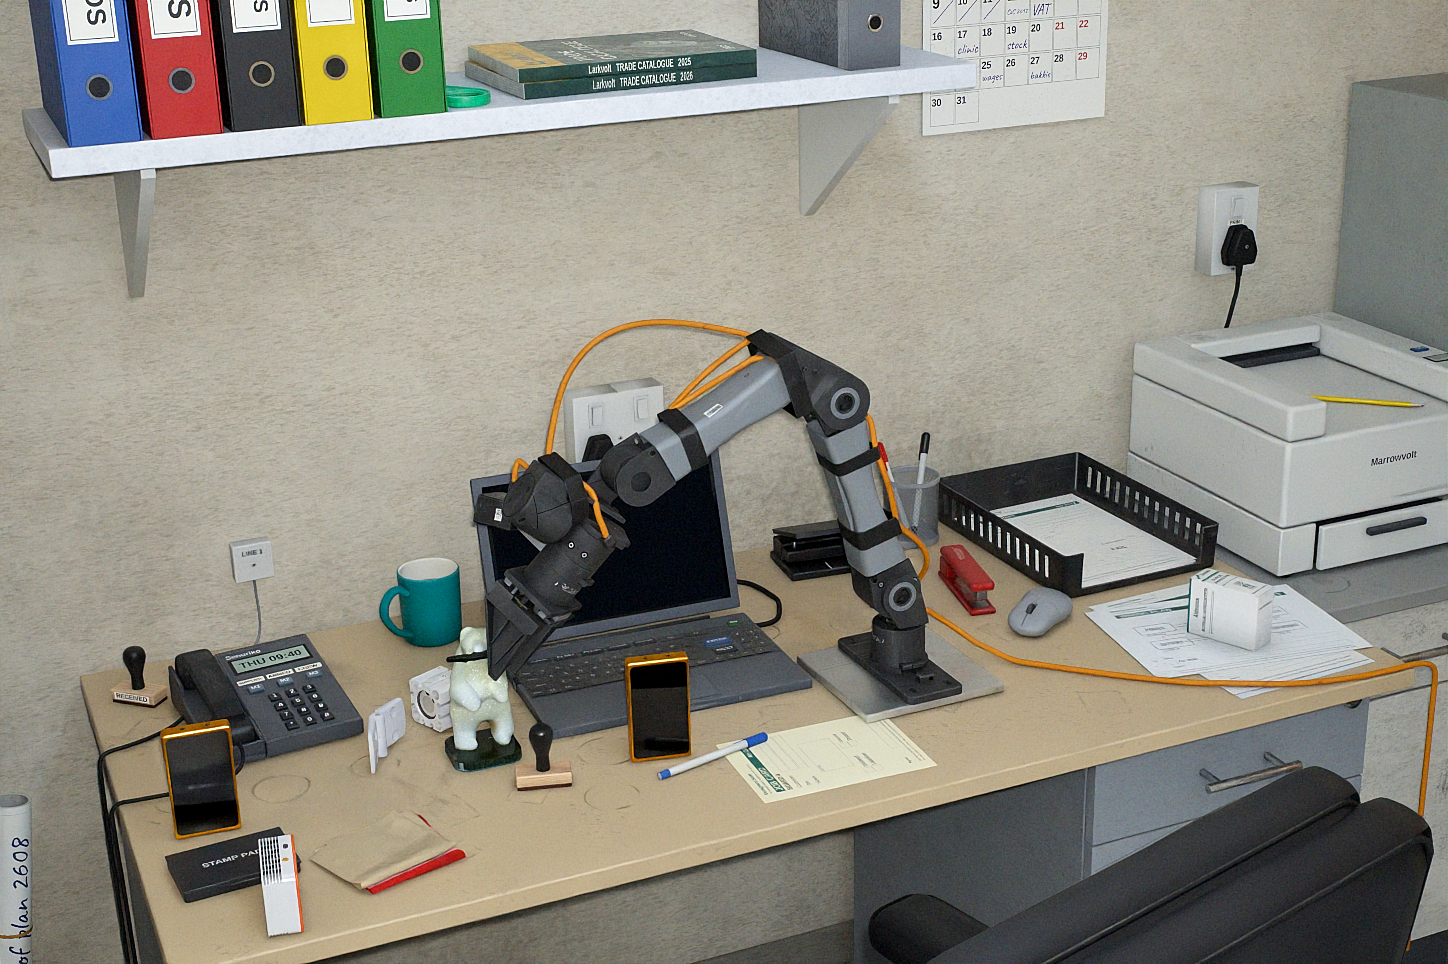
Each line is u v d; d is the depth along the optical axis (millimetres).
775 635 2581
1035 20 2797
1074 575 2654
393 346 2568
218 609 2580
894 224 2812
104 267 2391
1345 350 3000
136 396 2454
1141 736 2296
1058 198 2910
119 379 2439
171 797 2106
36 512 2447
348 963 2818
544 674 2459
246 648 2452
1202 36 2926
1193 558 2775
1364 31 3043
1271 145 3037
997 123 2821
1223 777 2440
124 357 2433
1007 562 2781
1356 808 1373
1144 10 2872
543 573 2207
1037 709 2365
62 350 2401
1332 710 2481
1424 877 1397
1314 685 2407
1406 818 1367
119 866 2222
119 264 2397
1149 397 2959
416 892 2016
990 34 2774
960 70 2450
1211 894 1273
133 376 2445
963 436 2970
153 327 2436
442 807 2178
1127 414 3082
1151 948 1220
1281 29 2979
